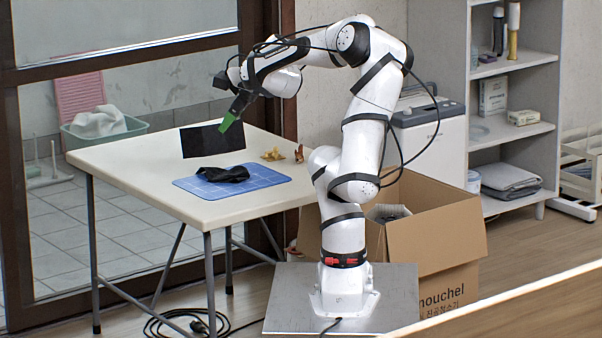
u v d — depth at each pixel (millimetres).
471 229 4597
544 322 2049
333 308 3653
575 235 5508
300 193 4151
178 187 4217
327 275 3686
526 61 5384
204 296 5017
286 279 3893
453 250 4557
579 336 2104
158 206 4133
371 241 4431
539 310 2036
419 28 5336
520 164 5752
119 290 4553
